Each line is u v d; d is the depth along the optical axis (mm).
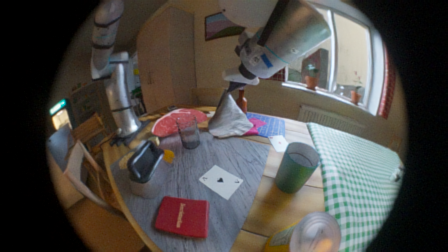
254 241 119
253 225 148
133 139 403
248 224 151
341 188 149
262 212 169
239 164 288
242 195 207
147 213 147
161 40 712
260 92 972
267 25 104
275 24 97
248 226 147
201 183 235
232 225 149
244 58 197
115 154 299
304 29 81
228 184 232
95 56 117
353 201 105
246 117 523
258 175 252
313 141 367
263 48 151
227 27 737
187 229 130
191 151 338
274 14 81
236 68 256
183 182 235
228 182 237
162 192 202
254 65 193
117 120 348
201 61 1063
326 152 286
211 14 686
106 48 134
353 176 169
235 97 1116
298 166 155
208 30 817
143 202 168
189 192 212
